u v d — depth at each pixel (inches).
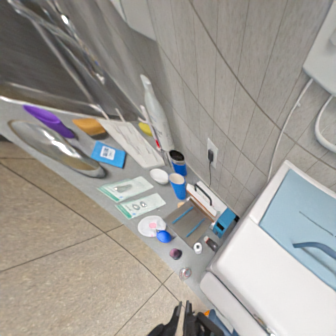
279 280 4.86
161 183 21.02
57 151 18.28
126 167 20.78
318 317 4.75
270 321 4.06
